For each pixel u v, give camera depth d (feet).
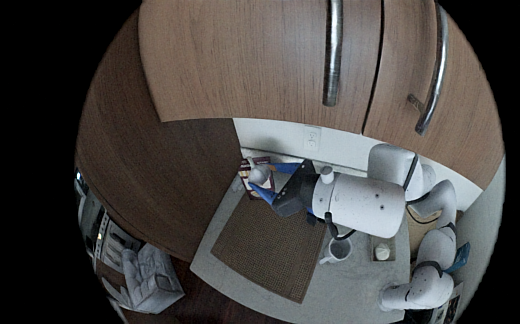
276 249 1.570
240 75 0.441
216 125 1.645
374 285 1.143
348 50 0.289
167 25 0.205
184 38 0.302
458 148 0.268
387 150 0.590
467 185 1.005
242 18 0.264
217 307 2.725
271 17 0.259
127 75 0.268
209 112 0.615
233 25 0.285
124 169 0.493
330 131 1.686
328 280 1.294
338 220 0.584
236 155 2.294
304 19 0.250
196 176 1.457
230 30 0.300
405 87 0.286
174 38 0.287
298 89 0.438
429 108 0.197
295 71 0.392
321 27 0.259
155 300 1.460
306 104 0.471
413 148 0.417
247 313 2.754
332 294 1.174
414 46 0.168
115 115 0.295
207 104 0.579
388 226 0.417
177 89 0.532
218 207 1.958
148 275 2.175
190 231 1.394
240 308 2.844
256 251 1.549
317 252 1.527
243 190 2.163
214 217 1.845
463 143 0.233
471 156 0.216
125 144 0.474
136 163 0.625
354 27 0.225
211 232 1.688
